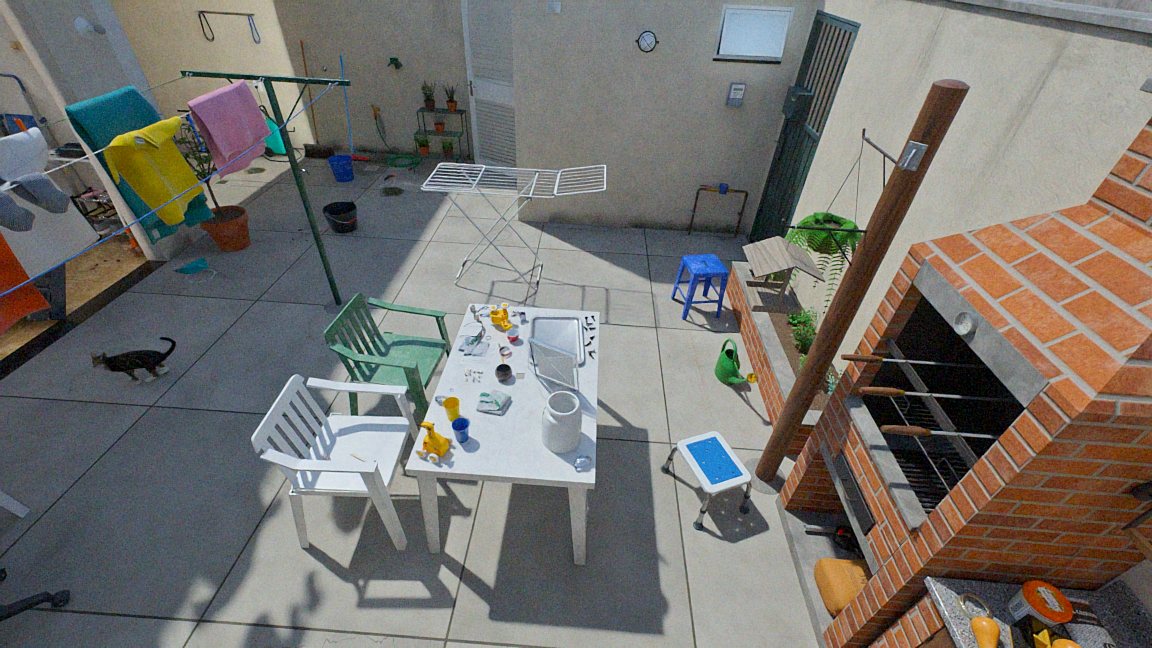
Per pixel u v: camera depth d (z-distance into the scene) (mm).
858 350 2052
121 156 2175
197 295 4132
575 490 2114
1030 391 1265
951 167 2392
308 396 2443
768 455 2761
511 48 5490
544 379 2491
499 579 2398
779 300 2031
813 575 2393
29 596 2272
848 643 2010
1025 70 2022
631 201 5234
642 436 3126
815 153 3865
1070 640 1364
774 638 2241
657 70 4444
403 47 6089
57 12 3506
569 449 2133
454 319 4006
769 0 4074
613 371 3590
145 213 2717
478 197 5899
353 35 6043
